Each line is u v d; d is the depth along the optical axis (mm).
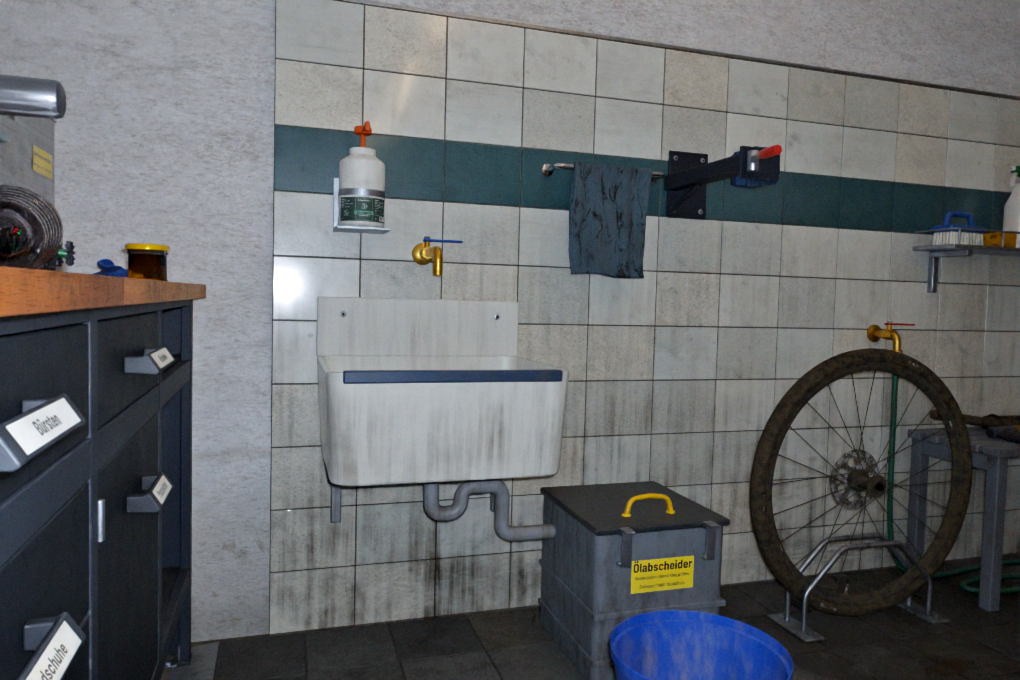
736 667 1298
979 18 2338
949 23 2303
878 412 2259
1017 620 1939
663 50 1968
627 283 1974
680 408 2045
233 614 1744
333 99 1715
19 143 1091
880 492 1868
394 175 1769
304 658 1637
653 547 1558
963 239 2184
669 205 1990
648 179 1882
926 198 2269
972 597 2086
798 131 2113
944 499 2361
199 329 1683
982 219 2343
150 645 1115
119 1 1601
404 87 1765
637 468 2014
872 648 1758
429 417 1424
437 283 1816
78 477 697
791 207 2120
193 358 1682
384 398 1393
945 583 2187
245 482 1731
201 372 1687
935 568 1961
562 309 1921
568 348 1932
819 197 2148
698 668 1331
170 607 1393
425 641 1732
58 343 631
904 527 2316
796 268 2137
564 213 1908
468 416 1448
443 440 1438
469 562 1881
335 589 1781
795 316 2146
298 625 1758
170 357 1024
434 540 1850
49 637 524
